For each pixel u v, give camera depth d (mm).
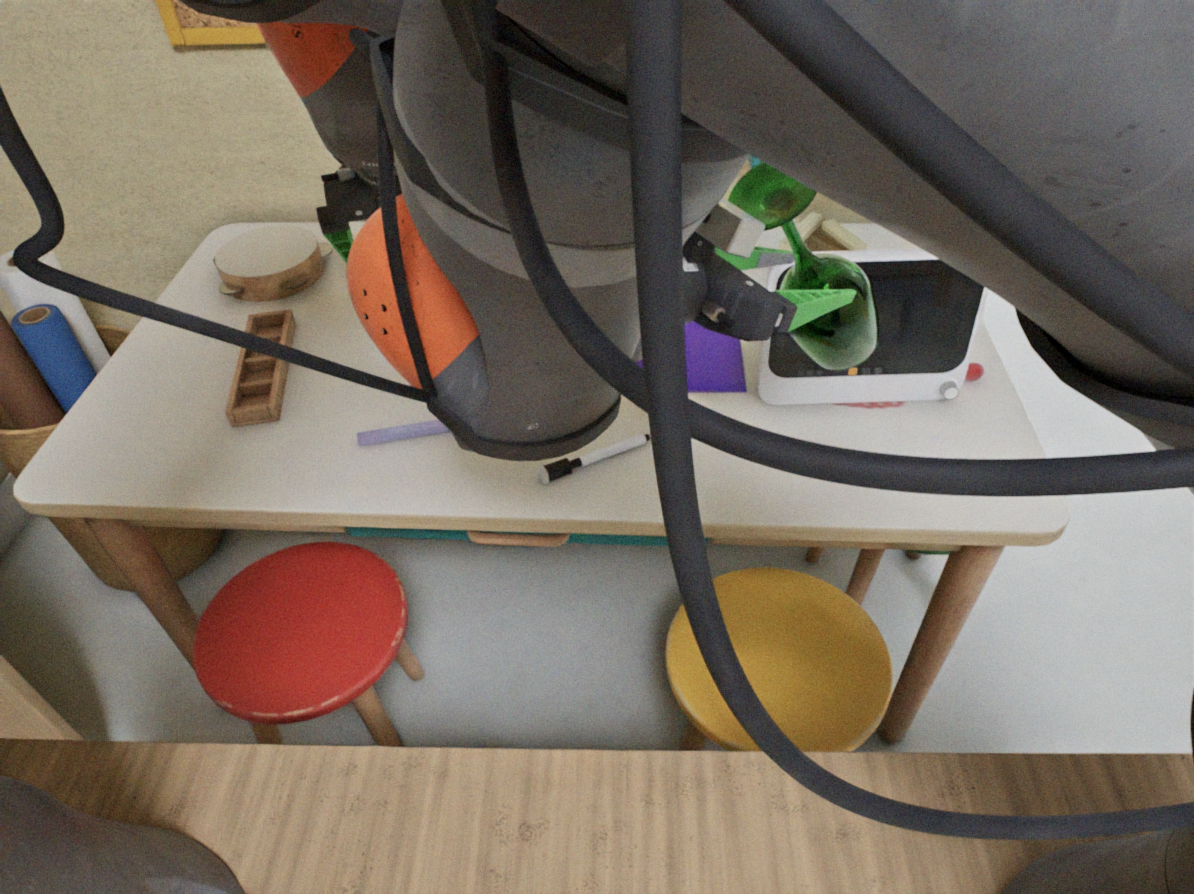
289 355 392
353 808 606
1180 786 594
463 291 350
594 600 1415
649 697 1280
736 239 533
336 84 544
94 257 1408
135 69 1176
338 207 723
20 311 1156
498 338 370
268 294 1145
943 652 1029
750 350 1032
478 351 447
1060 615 1359
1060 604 1374
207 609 1063
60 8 1122
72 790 622
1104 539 1470
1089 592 1389
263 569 1104
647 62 102
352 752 637
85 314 1266
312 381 1019
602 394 431
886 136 103
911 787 602
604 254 297
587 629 1374
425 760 631
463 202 287
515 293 335
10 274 1155
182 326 347
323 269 1203
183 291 1180
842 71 98
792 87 120
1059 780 601
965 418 929
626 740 1231
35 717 1065
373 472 900
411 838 589
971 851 568
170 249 1387
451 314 440
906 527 818
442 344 449
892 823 240
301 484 891
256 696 967
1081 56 103
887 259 843
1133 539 1467
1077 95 108
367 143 616
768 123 132
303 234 1203
